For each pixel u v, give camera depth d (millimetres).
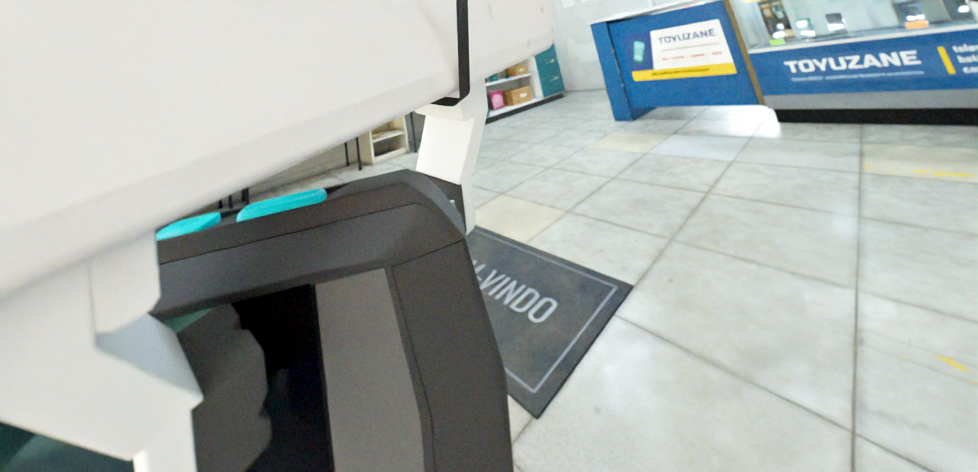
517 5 114
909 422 582
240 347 54
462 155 98
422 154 107
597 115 3421
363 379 63
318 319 64
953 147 1482
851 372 675
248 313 65
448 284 68
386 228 69
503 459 65
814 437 585
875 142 1670
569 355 820
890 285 855
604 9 5106
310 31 55
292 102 52
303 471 61
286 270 65
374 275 66
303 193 75
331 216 70
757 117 2406
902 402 611
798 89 2109
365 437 61
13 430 59
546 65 4938
